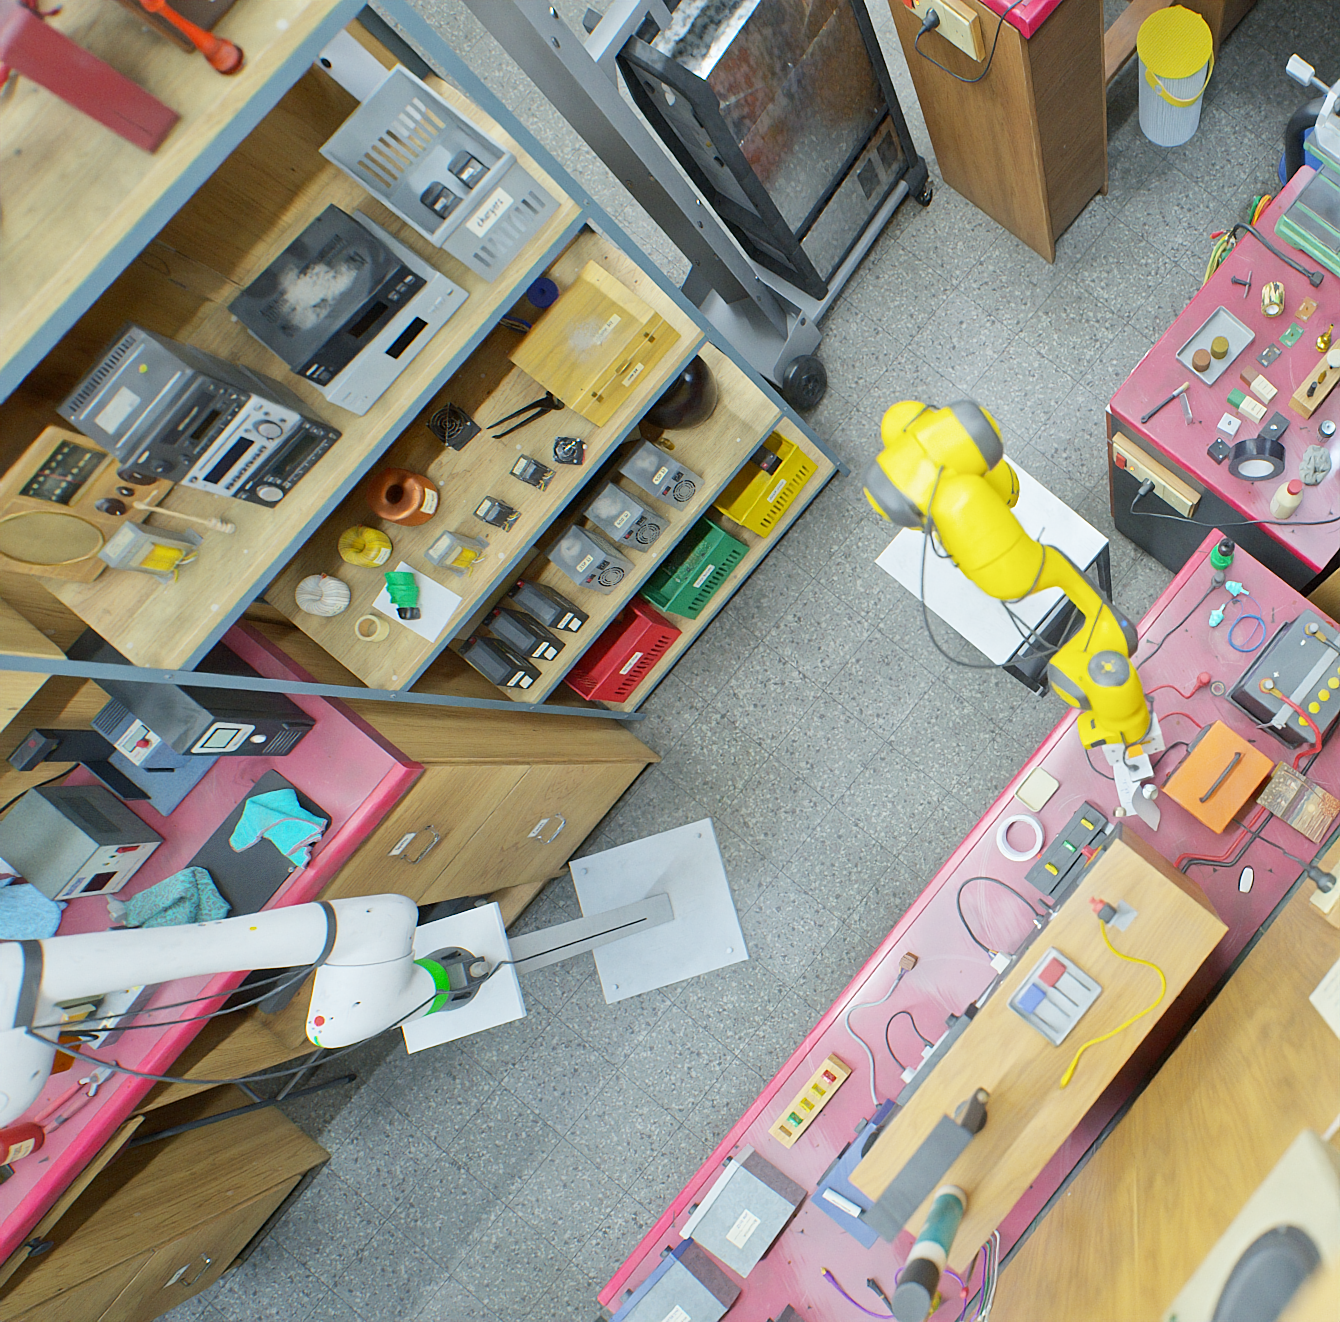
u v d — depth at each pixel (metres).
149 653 1.129
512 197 1.113
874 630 2.291
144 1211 1.829
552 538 1.852
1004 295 2.358
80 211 0.806
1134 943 1.030
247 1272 2.175
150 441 0.974
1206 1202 0.832
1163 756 1.412
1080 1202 1.169
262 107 0.843
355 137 1.092
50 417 1.009
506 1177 2.190
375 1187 2.189
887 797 2.258
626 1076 2.208
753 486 2.214
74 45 0.725
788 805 2.257
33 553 1.056
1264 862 1.402
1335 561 2.301
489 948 1.544
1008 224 2.334
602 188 2.383
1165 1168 0.985
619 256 1.533
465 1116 2.201
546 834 1.994
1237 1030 1.098
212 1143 2.031
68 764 1.406
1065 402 2.335
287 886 1.403
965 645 2.287
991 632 1.560
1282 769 1.376
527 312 1.526
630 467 1.755
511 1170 2.191
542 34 1.280
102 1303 1.753
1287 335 1.516
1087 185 2.248
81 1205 1.766
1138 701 1.027
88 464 1.049
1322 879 1.071
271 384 1.118
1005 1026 1.023
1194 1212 0.839
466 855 1.776
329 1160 2.194
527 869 2.029
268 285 1.060
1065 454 2.324
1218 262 1.651
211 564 1.137
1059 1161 1.369
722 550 2.097
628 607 2.191
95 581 1.136
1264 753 1.415
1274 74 2.402
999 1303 1.172
